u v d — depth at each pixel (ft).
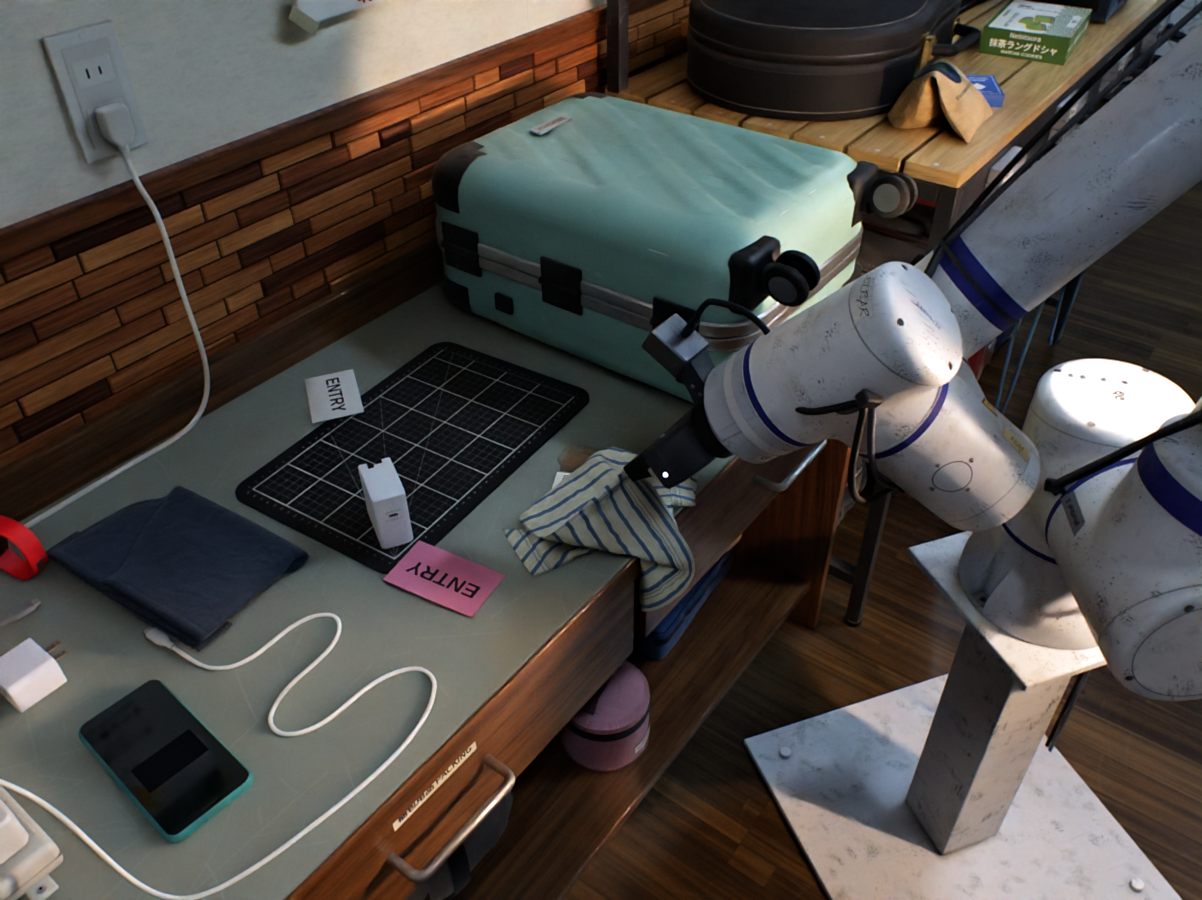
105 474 3.489
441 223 3.965
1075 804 4.964
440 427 3.664
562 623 2.917
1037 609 3.560
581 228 3.536
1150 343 8.409
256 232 3.714
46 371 3.251
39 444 3.330
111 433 3.452
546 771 4.761
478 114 4.448
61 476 3.356
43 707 2.697
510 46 4.409
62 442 3.317
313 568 3.108
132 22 3.067
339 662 2.811
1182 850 4.802
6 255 2.981
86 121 3.045
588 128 4.099
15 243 2.989
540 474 3.458
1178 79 2.443
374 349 4.112
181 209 3.425
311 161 3.796
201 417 3.743
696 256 3.302
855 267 4.086
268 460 3.539
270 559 3.062
